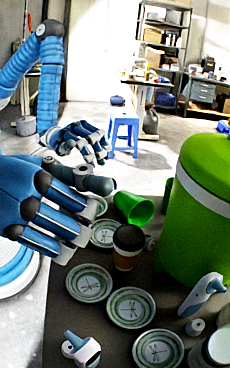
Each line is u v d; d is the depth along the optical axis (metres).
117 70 3.021
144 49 2.463
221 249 0.323
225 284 0.412
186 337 0.358
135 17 3.326
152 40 3.237
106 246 0.517
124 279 0.471
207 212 0.308
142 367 0.289
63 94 4.010
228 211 0.283
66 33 3.342
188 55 3.790
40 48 0.698
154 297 0.437
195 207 0.323
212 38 3.574
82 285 0.439
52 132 0.758
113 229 0.580
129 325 0.367
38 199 0.275
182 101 4.270
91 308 0.404
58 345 0.327
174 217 0.381
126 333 0.365
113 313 0.389
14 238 0.253
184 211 0.348
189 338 0.355
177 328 0.376
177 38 3.387
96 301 0.398
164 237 0.432
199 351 0.271
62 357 0.307
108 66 3.850
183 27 3.076
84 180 0.296
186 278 0.398
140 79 2.543
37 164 0.308
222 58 3.817
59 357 0.306
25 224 0.266
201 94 3.692
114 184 0.299
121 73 2.639
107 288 0.433
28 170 0.270
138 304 0.413
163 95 4.253
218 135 0.400
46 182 0.270
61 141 0.649
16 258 1.082
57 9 3.101
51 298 0.410
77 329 0.362
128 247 0.422
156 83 2.437
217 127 3.712
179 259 0.391
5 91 0.868
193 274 0.382
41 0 2.944
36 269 1.236
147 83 2.420
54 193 0.279
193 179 0.316
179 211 0.362
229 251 0.321
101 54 3.705
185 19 3.358
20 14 3.038
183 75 3.832
